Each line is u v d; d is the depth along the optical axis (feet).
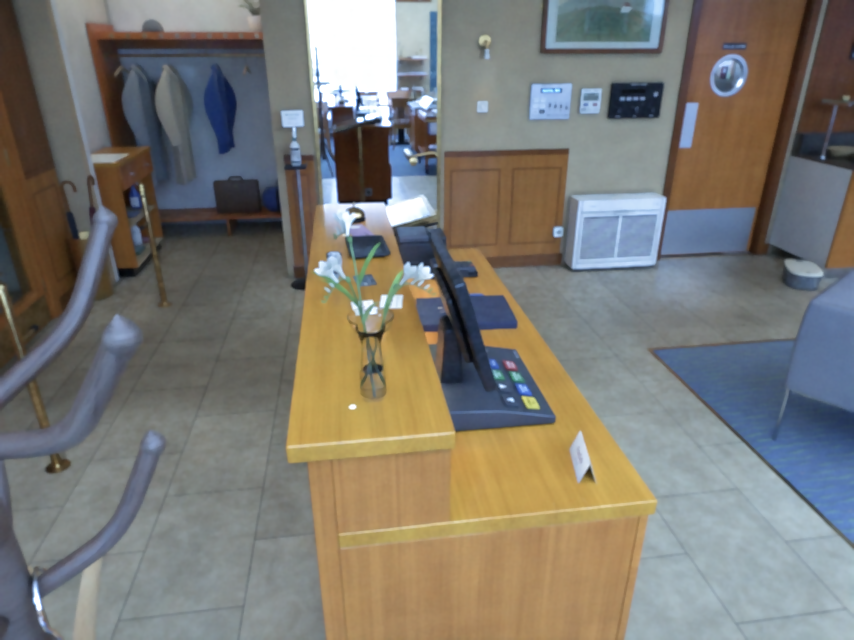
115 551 7.308
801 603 6.613
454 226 16.012
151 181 17.582
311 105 14.279
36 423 9.796
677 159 16.325
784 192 16.861
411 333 4.390
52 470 8.664
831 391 8.463
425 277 3.289
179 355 11.948
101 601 6.650
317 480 3.327
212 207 20.410
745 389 10.735
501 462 4.112
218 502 8.092
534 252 16.653
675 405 10.260
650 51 14.791
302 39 13.676
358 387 3.696
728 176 16.744
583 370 11.372
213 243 18.749
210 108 17.360
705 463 8.833
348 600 3.746
